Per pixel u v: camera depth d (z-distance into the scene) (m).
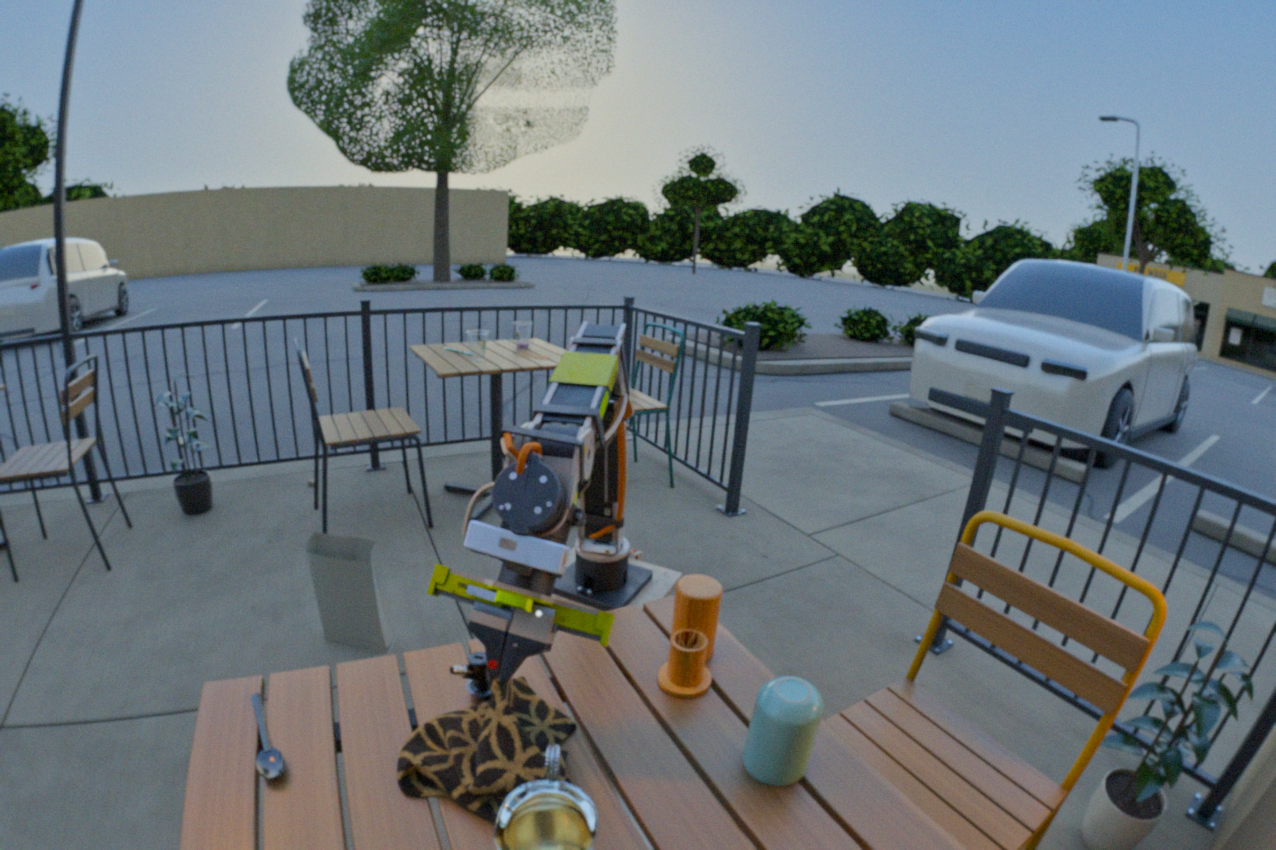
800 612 2.063
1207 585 1.088
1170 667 0.976
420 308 2.925
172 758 1.080
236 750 0.470
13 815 0.694
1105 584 2.258
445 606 1.931
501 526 0.504
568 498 0.533
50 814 0.763
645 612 0.827
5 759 0.821
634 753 0.558
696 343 2.995
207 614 1.654
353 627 1.630
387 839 0.419
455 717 0.540
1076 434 1.394
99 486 2.255
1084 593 1.399
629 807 0.500
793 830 0.470
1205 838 0.935
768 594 2.172
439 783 0.471
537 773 0.466
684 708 0.628
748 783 0.526
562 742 0.564
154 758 1.058
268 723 0.516
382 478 2.922
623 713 0.614
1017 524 0.917
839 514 2.915
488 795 0.454
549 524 0.512
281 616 1.729
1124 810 0.961
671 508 2.869
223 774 0.437
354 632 1.636
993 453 1.634
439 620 1.850
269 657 1.530
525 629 0.524
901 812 0.484
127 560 1.837
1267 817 0.633
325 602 1.608
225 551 2.045
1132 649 0.704
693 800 0.503
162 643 1.463
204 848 0.354
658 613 0.808
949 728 0.928
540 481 0.507
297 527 2.321
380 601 1.635
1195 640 0.924
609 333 0.793
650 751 0.562
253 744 0.483
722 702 0.641
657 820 0.478
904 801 0.497
